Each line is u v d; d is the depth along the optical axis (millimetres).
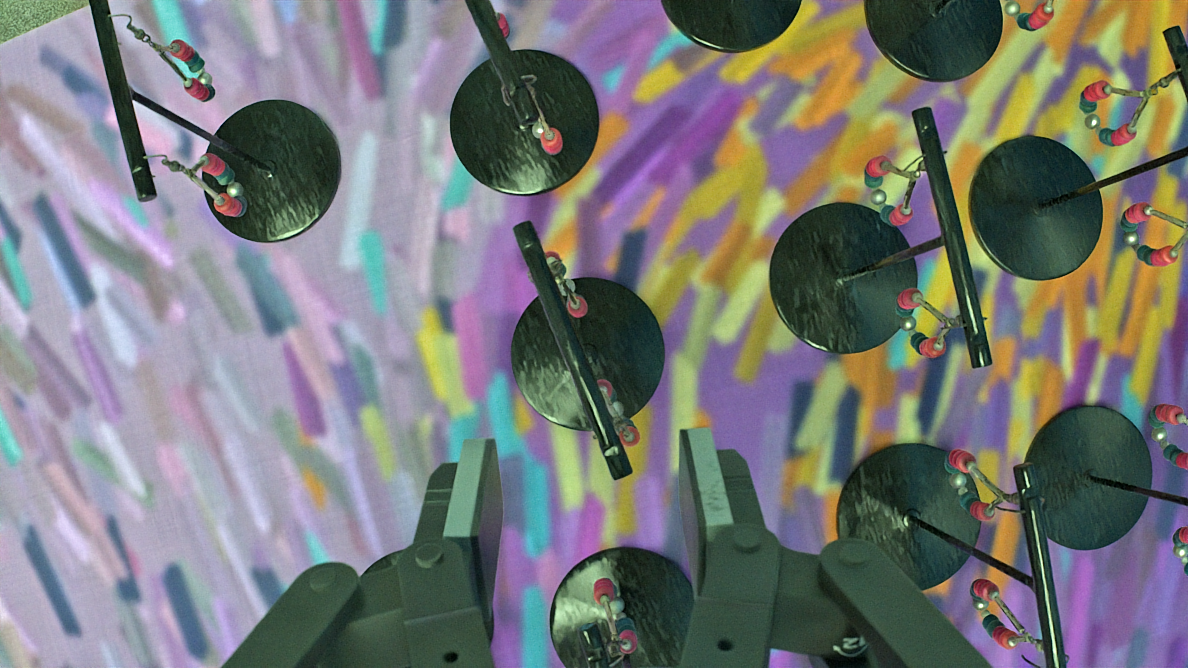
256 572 336
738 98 336
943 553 324
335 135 341
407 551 157
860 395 331
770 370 332
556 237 337
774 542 155
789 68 336
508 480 334
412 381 337
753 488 179
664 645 326
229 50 343
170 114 254
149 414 340
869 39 335
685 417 333
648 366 330
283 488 337
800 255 329
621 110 337
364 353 338
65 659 338
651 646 326
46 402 342
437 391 336
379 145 340
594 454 334
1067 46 332
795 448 331
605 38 338
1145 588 324
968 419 329
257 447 338
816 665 156
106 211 343
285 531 336
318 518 336
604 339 331
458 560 155
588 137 333
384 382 337
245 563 337
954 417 329
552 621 328
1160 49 331
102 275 342
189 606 337
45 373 342
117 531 339
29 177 345
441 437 336
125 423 340
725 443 332
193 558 337
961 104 333
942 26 330
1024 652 325
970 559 327
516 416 335
